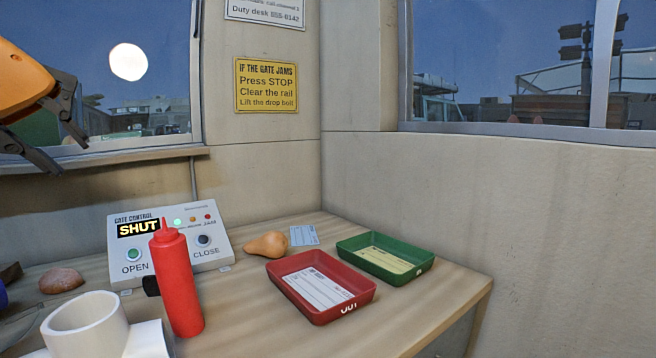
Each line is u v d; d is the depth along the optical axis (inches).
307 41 34.81
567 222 15.80
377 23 27.05
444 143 23.20
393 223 29.49
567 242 15.87
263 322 16.17
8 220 18.21
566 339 15.87
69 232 21.30
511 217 19.19
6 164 18.40
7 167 16.68
